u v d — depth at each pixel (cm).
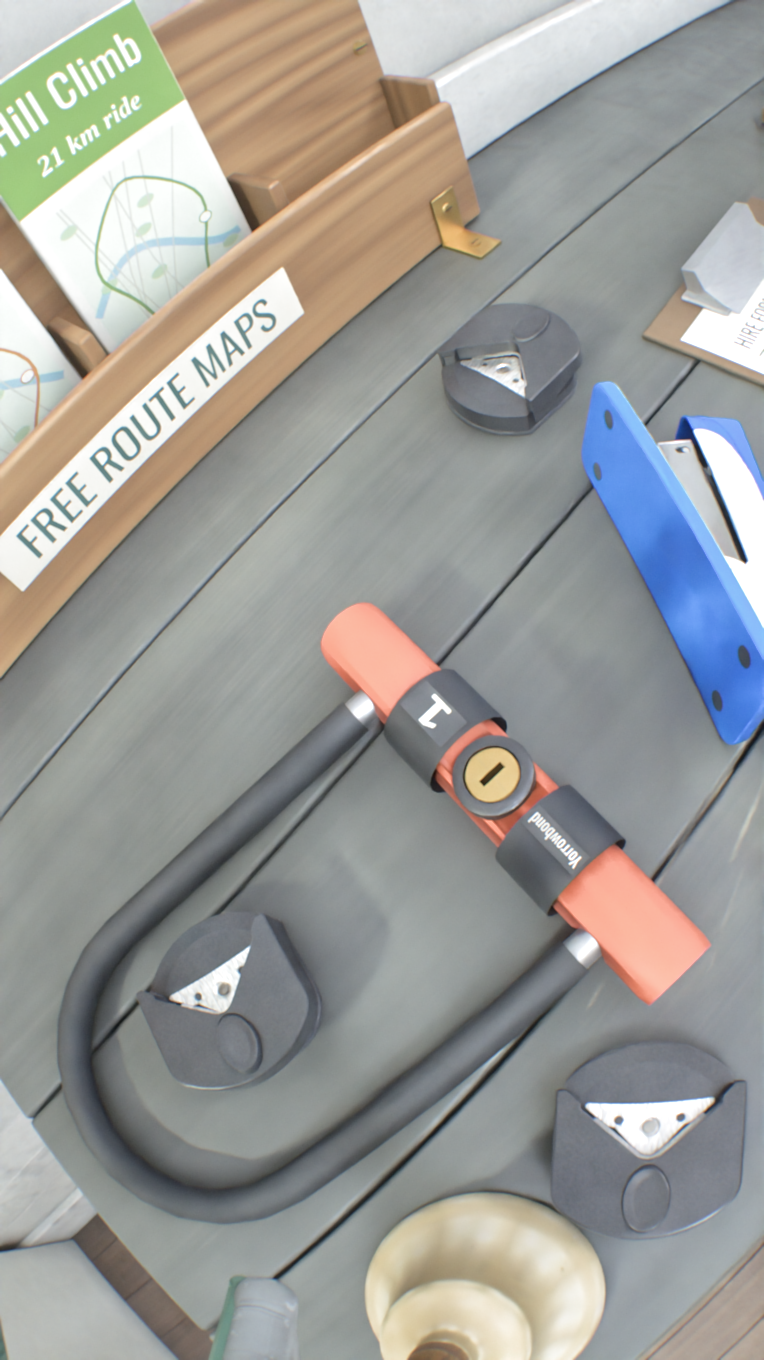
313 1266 23.5
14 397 33.6
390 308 42.8
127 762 34.5
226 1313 10.8
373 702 29.8
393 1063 26.3
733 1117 20.5
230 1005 26.3
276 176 38.5
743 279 36.4
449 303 41.7
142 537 40.1
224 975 27.8
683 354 36.1
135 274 34.8
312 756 29.8
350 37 35.2
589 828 24.9
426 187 40.4
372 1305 21.6
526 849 25.2
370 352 41.5
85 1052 28.3
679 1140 20.6
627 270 39.6
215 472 40.6
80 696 36.8
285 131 36.9
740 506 28.6
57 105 26.4
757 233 37.3
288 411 41.1
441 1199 23.6
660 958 22.7
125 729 35.3
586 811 25.5
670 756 28.4
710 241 36.2
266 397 42.1
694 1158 20.2
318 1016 27.5
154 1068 28.3
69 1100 27.1
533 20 45.1
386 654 29.7
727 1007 24.0
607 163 44.8
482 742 26.8
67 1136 27.8
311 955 28.8
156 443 38.0
